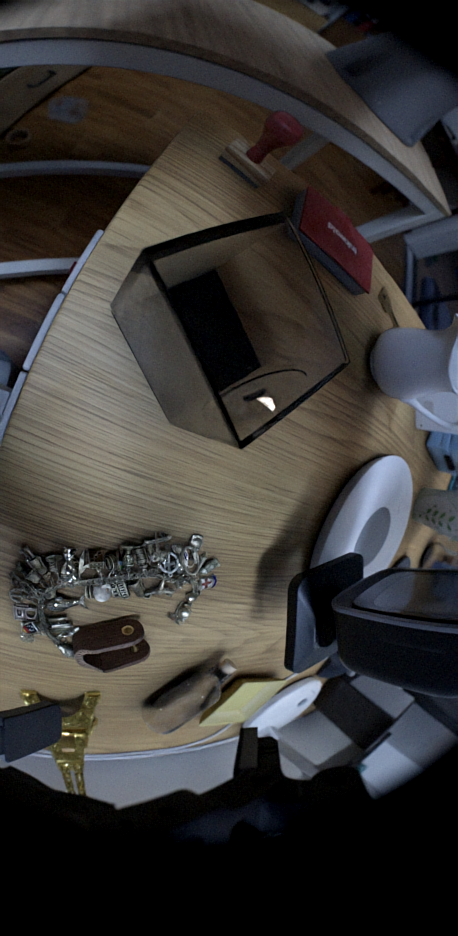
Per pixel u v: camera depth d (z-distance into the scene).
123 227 0.157
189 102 0.898
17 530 0.148
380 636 0.094
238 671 0.224
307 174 1.157
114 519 0.169
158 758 0.208
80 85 0.718
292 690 0.252
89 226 0.831
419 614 0.085
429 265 1.661
